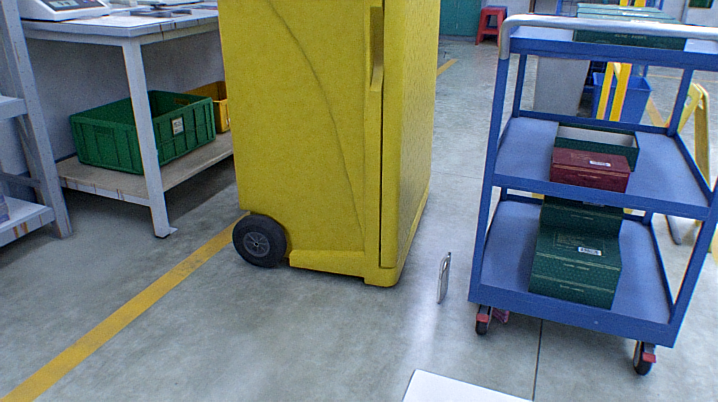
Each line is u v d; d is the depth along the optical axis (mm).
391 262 1664
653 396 1303
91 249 1894
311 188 1663
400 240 1692
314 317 1570
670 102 4146
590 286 1354
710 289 1744
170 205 2241
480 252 1382
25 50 1684
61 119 2264
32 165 2095
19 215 1831
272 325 1531
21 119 2008
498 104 1209
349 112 1503
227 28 1510
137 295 1646
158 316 1554
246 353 1420
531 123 1765
